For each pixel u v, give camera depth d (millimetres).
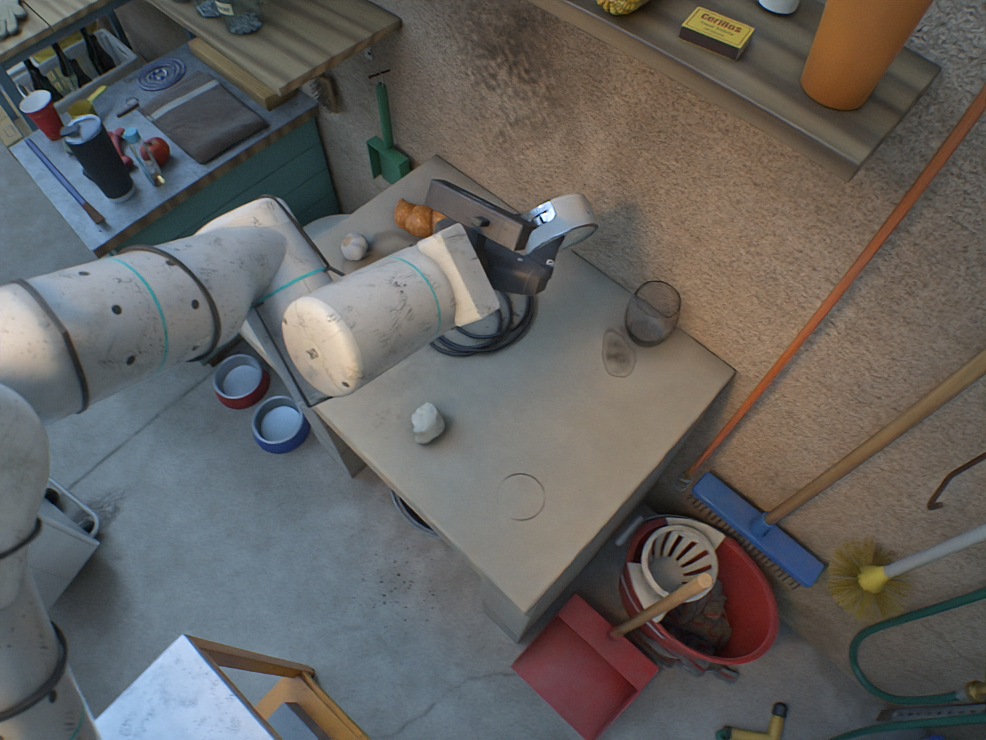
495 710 1477
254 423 1778
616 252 1101
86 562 1626
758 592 1407
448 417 1019
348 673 1513
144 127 1507
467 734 1450
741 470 1266
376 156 1443
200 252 534
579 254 1186
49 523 1366
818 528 1195
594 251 1146
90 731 379
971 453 805
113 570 1618
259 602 1590
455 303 639
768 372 931
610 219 1054
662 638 1333
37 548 1360
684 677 1512
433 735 1448
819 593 1353
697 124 799
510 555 914
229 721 810
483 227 663
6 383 384
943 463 855
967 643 1066
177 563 1633
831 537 1182
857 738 1434
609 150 948
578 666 1523
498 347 1072
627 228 1038
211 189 1486
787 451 1113
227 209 1564
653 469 984
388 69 1225
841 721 1454
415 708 1477
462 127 1183
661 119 837
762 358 1004
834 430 986
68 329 408
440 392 1040
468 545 921
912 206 604
